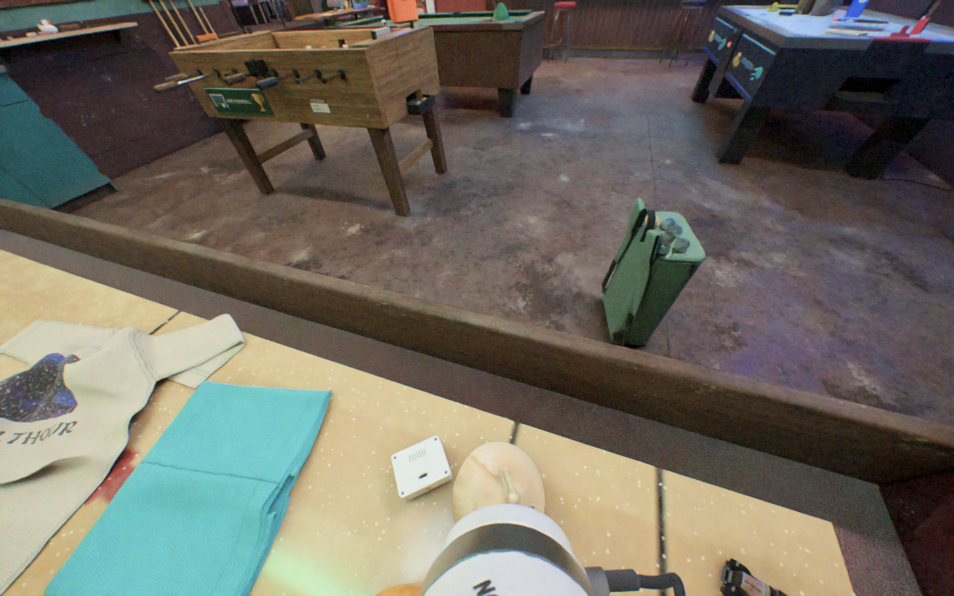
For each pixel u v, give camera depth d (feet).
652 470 0.967
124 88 8.824
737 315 4.470
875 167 6.737
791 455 1.139
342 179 8.149
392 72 5.115
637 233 3.523
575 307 4.729
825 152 7.987
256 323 1.777
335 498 0.958
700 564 0.808
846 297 4.597
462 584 0.305
